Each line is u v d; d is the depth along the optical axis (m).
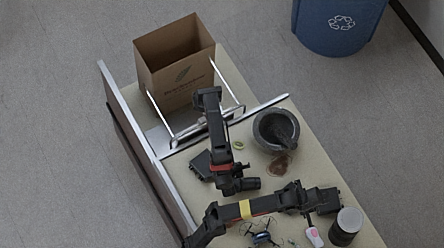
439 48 3.940
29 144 3.739
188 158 2.807
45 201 3.602
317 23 3.764
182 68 3.002
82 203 3.607
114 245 3.517
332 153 3.780
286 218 2.713
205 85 3.256
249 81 3.953
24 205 3.587
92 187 3.647
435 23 3.862
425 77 4.009
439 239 3.583
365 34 3.872
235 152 2.826
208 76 3.195
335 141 3.811
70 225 3.552
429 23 3.919
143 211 3.602
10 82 3.900
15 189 3.623
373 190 3.694
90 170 3.688
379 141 3.820
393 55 4.065
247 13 4.152
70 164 3.698
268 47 4.054
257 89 3.932
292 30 4.045
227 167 2.424
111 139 3.770
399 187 3.706
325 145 3.799
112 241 3.525
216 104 2.446
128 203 3.617
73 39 4.035
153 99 3.116
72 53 3.994
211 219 2.303
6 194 3.609
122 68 3.961
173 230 3.281
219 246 2.655
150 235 3.548
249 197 2.745
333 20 3.670
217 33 4.083
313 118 3.867
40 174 3.666
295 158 2.823
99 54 3.997
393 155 3.787
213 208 2.258
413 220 3.627
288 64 4.010
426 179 3.731
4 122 3.790
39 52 3.991
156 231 3.558
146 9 4.141
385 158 3.777
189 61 2.982
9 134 3.760
